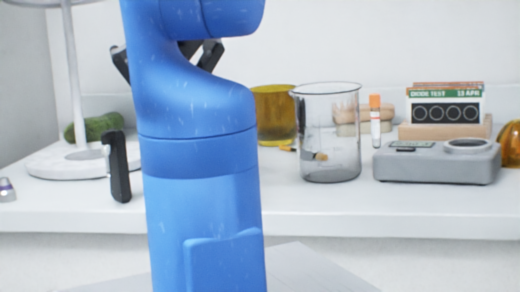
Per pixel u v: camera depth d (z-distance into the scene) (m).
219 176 0.739
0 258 1.286
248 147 0.753
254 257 0.763
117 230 1.210
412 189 1.209
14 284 1.290
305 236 1.151
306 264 0.960
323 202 1.180
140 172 1.388
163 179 0.743
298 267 0.953
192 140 0.729
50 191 1.317
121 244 1.236
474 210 1.108
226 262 0.754
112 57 1.105
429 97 1.425
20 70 1.625
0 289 1.297
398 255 1.149
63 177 1.361
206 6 0.707
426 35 1.556
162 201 0.749
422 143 1.282
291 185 1.266
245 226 0.759
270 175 1.323
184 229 0.746
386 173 1.240
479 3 1.525
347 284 0.900
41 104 1.695
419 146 1.268
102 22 1.688
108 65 1.704
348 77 1.604
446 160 1.207
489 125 1.434
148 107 0.731
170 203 0.745
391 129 1.538
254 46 1.631
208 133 0.729
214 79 0.761
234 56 1.644
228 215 0.747
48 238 1.261
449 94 1.416
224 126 0.733
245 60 1.640
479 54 1.543
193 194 0.738
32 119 1.664
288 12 1.603
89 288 0.934
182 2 0.708
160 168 0.743
